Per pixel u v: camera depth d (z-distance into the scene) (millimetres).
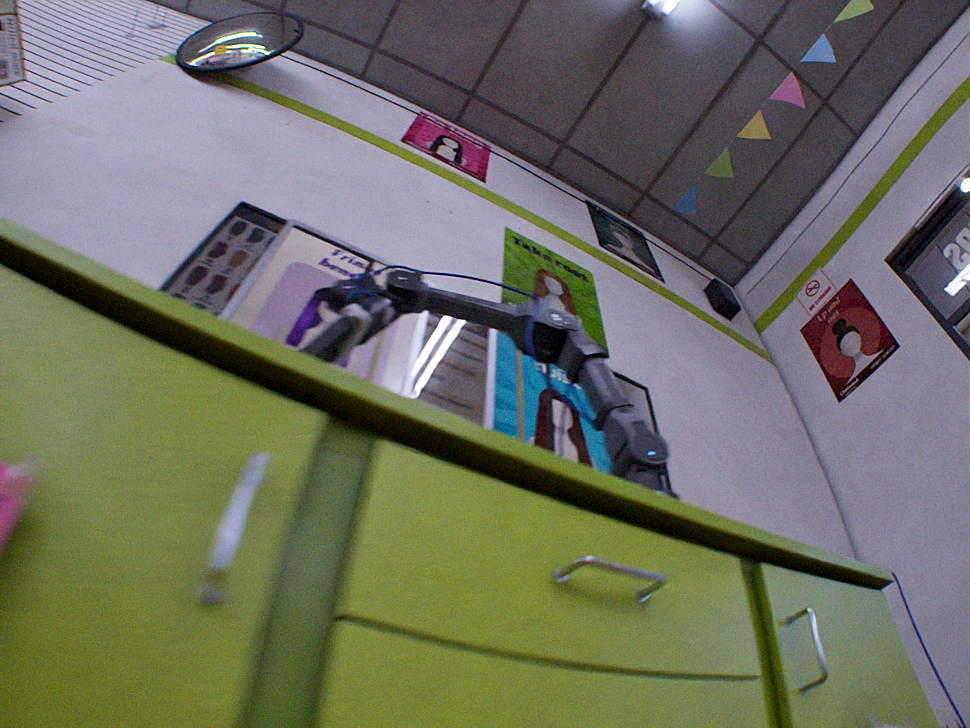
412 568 369
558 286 2040
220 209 1371
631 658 398
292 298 1269
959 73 1968
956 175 1878
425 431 465
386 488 406
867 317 2277
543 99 2742
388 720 281
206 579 288
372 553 362
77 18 1765
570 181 3075
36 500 251
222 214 1361
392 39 2546
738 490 1704
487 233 2059
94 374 333
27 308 328
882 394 2049
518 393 1447
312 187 1678
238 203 1429
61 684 196
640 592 452
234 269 1237
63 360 323
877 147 2446
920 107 2164
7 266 357
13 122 1143
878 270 2278
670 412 1820
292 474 373
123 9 2057
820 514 1922
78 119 1307
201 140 1557
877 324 2199
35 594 217
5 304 317
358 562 351
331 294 837
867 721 458
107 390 332
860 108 2492
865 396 2147
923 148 2103
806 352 2636
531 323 841
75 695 196
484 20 2463
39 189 1049
